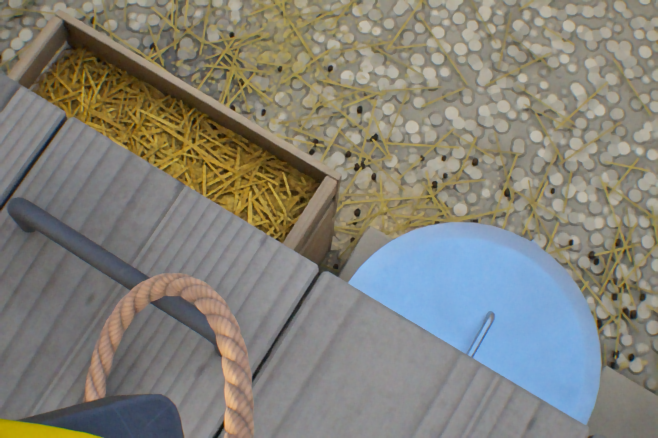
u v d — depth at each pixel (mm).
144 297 452
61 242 473
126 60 1209
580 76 1563
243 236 518
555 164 1519
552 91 1553
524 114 1541
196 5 1578
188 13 1573
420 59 1562
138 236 516
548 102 1548
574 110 1545
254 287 511
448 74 1556
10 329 500
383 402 496
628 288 1458
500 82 1555
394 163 1511
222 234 518
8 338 498
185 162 1195
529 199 1493
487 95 1547
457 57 1565
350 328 506
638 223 1495
